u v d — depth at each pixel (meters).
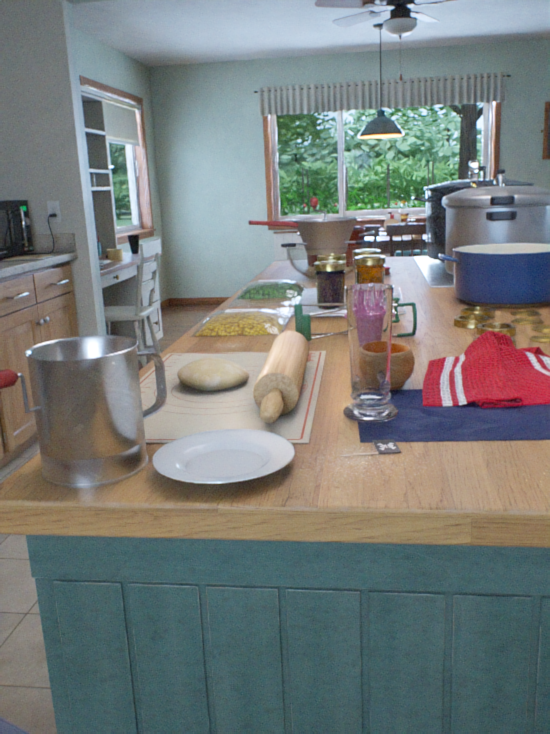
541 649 0.690
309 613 0.714
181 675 0.753
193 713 0.764
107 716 0.780
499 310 1.566
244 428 0.862
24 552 2.445
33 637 1.970
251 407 0.943
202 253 7.439
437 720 0.726
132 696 0.769
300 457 0.768
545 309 1.554
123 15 4.973
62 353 0.779
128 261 4.726
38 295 3.386
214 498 0.675
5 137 3.665
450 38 6.293
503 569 0.671
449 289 1.897
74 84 3.597
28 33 3.518
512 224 1.896
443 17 5.468
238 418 0.901
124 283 5.019
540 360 1.080
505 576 0.672
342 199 7.213
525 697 0.706
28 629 2.007
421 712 0.726
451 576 0.680
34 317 3.343
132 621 0.744
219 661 0.742
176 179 7.278
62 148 3.641
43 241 3.760
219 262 7.440
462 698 0.716
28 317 3.285
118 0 4.583
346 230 2.136
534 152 6.771
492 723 0.718
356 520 0.646
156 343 4.825
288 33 5.793
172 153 7.216
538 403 0.907
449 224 2.024
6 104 3.621
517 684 0.703
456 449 0.771
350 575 0.693
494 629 0.691
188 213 7.351
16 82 3.586
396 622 0.703
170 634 0.742
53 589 0.750
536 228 1.910
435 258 2.441
